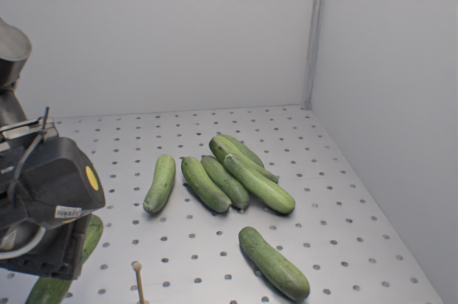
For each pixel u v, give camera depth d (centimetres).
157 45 110.5
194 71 115.7
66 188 37.2
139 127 113.8
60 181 37.2
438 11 64.8
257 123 116.4
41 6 101.1
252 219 84.4
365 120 91.5
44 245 45.1
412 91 73.7
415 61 72.1
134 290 71.4
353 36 94.3
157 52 111.4
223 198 83.8
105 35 107.1
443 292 68.5
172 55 112.5
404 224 79.3
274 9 110.4
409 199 77.0
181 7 106.5
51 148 37.7
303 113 121.7
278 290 70.4
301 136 111.1
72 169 37.1
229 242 79.1
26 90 111.2
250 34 112.8
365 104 91.0
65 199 37.3
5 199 36.5
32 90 111.4
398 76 77.7
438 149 67.7
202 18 108.7
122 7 104.3
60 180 37.2
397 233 82.1
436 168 68.6
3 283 70.2
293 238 80.3
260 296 69.4
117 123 114.8
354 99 96.0
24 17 101.7
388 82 81.2
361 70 91.7
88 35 106.4
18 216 36.8
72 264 48.0
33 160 36.9
